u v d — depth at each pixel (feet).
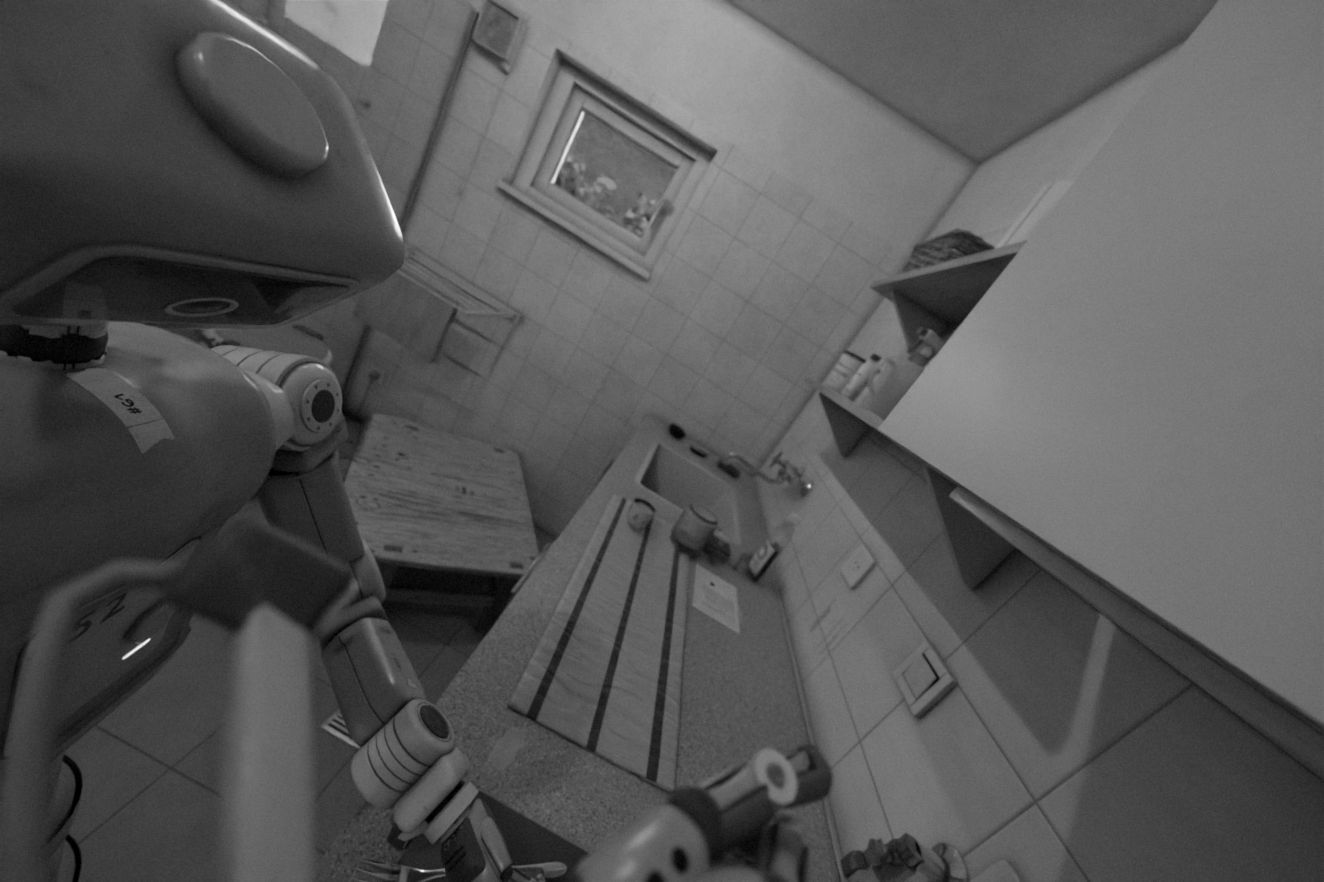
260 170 0.532
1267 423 0.588
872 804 2.078
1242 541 0.546
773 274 6.294
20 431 0.604
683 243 6.337
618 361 6.919
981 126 5.004
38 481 0.607
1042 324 1.102
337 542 1.422
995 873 1.493
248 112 0.495
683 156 6.378
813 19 4.971
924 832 1.801
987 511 1.145
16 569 0.600
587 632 2.409
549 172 6.664
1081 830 1.385
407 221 6.743
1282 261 0.681
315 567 0.219
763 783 0.325
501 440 7.547
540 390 7.214
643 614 2.788
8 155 0.359
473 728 1.696
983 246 3.256
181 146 0.457
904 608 2.581
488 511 5.794
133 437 0.713
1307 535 0.499
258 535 0.208
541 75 5.996
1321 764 0.505
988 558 2.157
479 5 5.869
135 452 0.714
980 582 2.213
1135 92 3.361
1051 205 2.778
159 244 0.471
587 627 2.440
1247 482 0.573
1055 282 1.146
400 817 1.132
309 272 0.637
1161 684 1.404
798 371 6.610
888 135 5.677
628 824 0.279
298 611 0.211
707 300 6.504
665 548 3.647
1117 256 0.999
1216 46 1.087
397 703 1.269
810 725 2.726
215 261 0.525
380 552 4.365
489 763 1.623
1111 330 0.901
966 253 3.295
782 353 6.570
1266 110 0.857
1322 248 0.642
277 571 0.209
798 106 5.717
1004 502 0.906
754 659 3.019
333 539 1.411
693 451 6.611
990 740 1.767
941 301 3.506
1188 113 1.046
